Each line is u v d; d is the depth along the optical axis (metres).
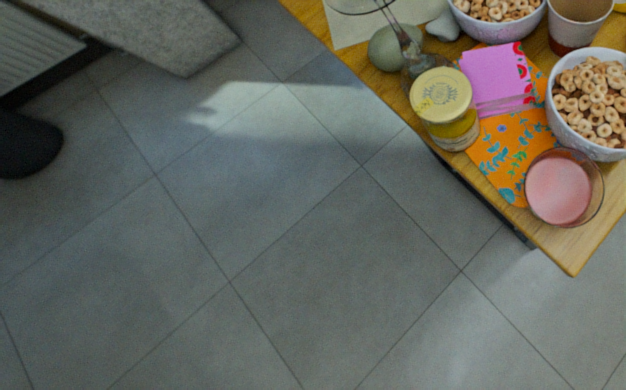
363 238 1.274
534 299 1.191
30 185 1.356
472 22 0.403
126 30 1.266
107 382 1.097
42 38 1.364
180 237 1.276
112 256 1.249
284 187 1.352
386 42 0.411
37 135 1.345
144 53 1.357
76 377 1.102
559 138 0.361
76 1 1.116
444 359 1.121
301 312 1.176
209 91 1.527
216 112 1.485
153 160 1.397
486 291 1.201
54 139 1.397
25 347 1.136
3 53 1.314
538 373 1.105
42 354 1.128
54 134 1.405
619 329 1.154
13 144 1.275
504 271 1.227
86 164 1.391
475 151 0.411
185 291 1.202
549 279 1.217
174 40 1.407
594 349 1.131
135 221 1.299
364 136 1.439
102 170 1.381
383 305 1.184
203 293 1.200
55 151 1.396
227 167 1.385
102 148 1.419
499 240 1.270
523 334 1.149
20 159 1.305
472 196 1.336
